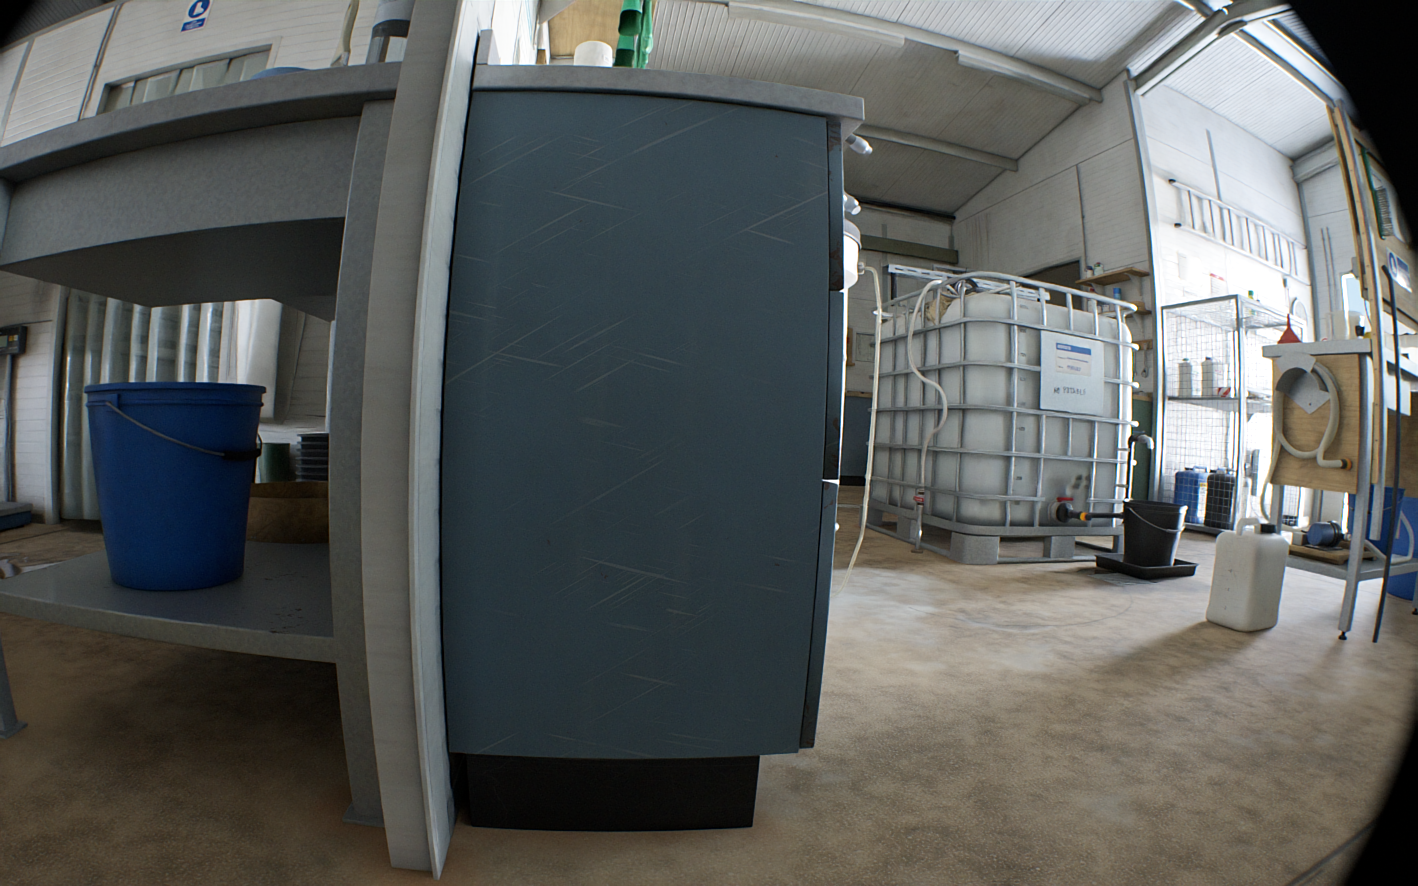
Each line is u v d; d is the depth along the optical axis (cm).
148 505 74.4
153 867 50.9
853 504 487.5
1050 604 188.8
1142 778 78.2
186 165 65.7
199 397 76.6
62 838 49.0
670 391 71.3
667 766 74.8
